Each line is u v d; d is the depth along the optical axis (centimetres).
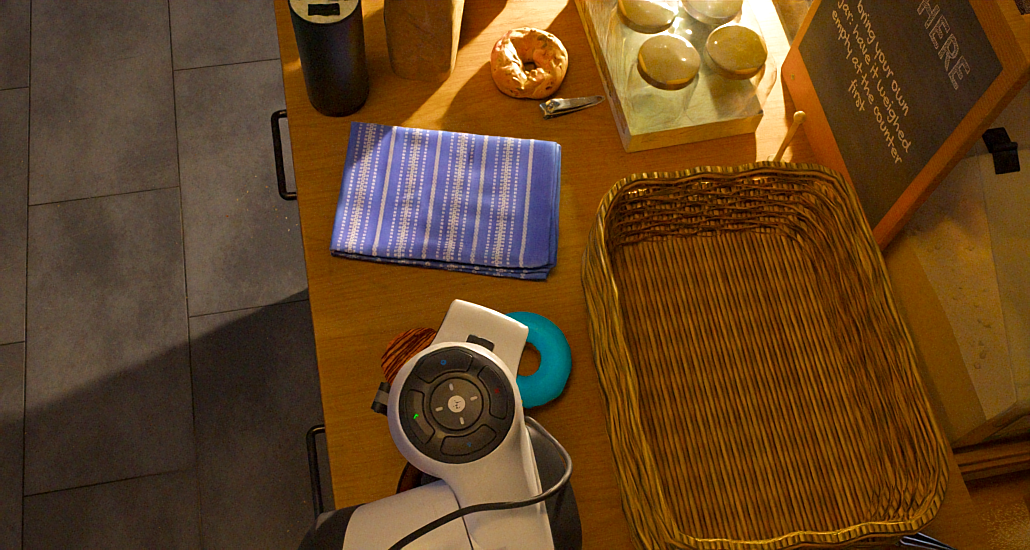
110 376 182.3
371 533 59.6
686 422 87.5
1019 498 110.1
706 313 92.4
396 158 105.6
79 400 180.0
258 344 187.0
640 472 77.5
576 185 106.8
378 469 91.6
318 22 95.1
